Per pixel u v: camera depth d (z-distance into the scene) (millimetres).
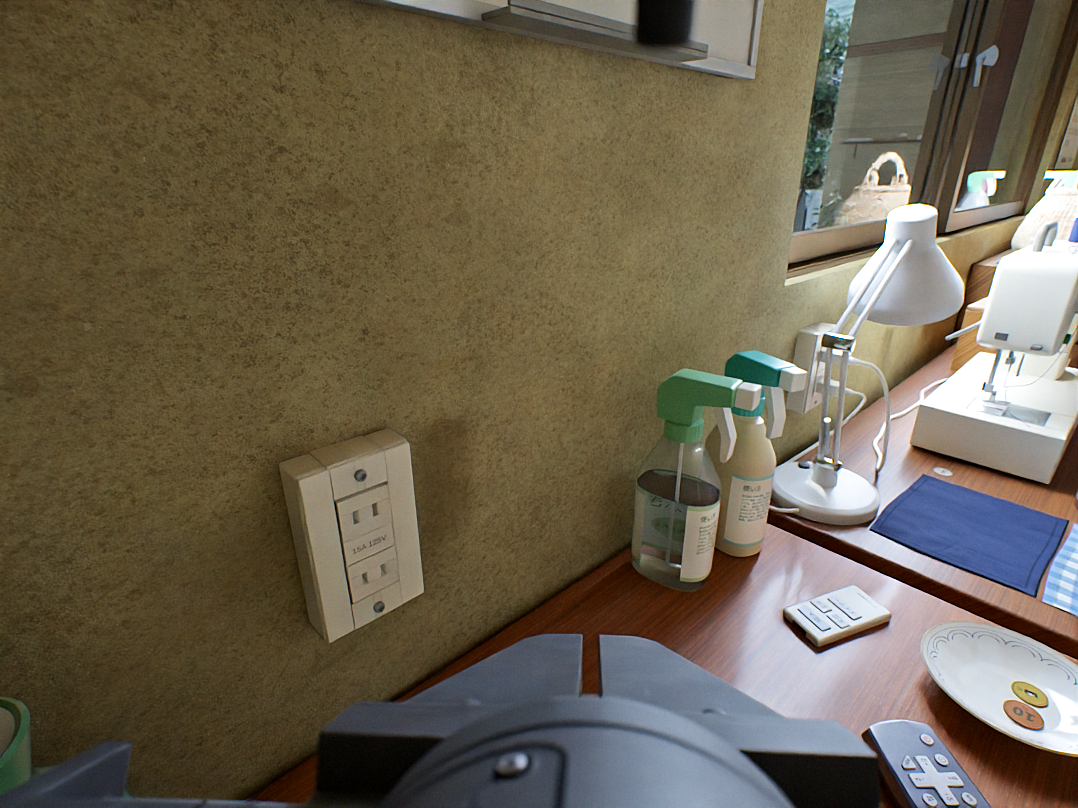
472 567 475
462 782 50
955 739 412
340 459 339
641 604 539
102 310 261
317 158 307
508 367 443
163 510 300
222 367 302
